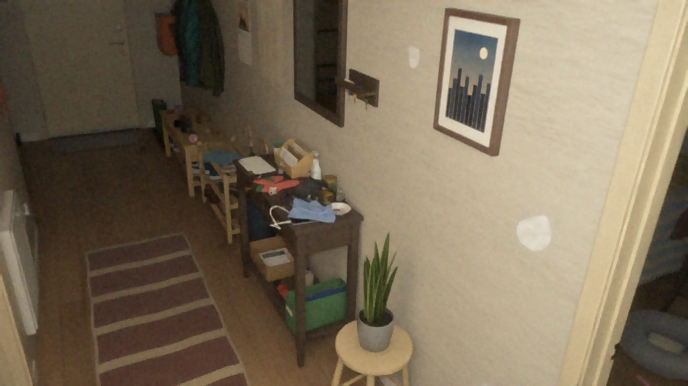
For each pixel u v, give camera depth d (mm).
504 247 1637
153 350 2718
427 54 1818
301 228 2311
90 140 5552
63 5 5167
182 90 5894
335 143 2594
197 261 3497
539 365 1590
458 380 1989
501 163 1586
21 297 2404
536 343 1585
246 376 2566
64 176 4699
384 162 2202
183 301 3095
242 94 3861
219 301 3111
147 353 2697
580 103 1305
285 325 2930
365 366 2025
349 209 2448
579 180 1346
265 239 3258
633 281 1345
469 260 1804
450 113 1728
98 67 5519
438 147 1852
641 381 2598
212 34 4012
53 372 2570
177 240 3724
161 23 5264
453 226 1852
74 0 5194
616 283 1331
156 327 2881
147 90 5842
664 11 1077
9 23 5029
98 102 5649
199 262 3487
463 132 1686
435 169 1890
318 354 2728
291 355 2716
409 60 1917
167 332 2846
